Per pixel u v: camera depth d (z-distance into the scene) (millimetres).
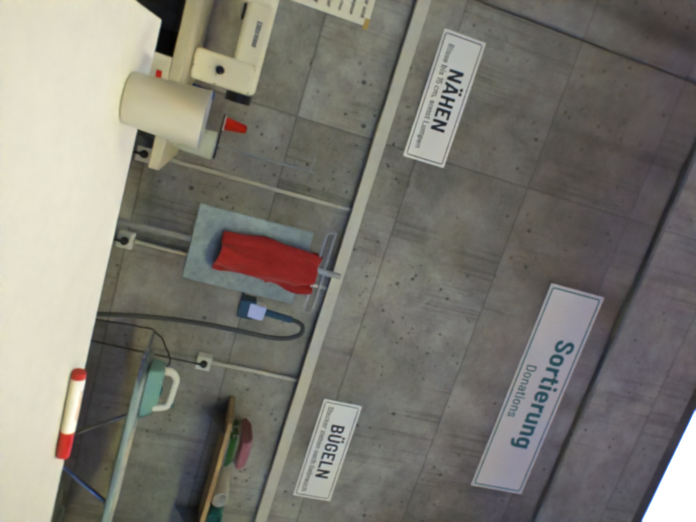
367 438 3307
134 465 3137
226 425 2924
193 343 3003
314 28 2686
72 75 454
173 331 2970
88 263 701
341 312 3079
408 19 2736
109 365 2968
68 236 572
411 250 3045
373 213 2962
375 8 2702
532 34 2841
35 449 676
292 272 2537
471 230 3065
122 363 2975
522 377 3346
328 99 2779
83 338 799
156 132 669
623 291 3300
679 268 3274
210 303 2960
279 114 2764
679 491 3908
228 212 2494
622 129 3041
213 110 2715
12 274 435
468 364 3277
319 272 2651
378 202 2950
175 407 3083
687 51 2980
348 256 2955
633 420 3508
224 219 2499
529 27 2830
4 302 433
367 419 3274
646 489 3666
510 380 3346
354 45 2732
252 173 2819
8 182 379
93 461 3095
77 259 637
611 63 2938
